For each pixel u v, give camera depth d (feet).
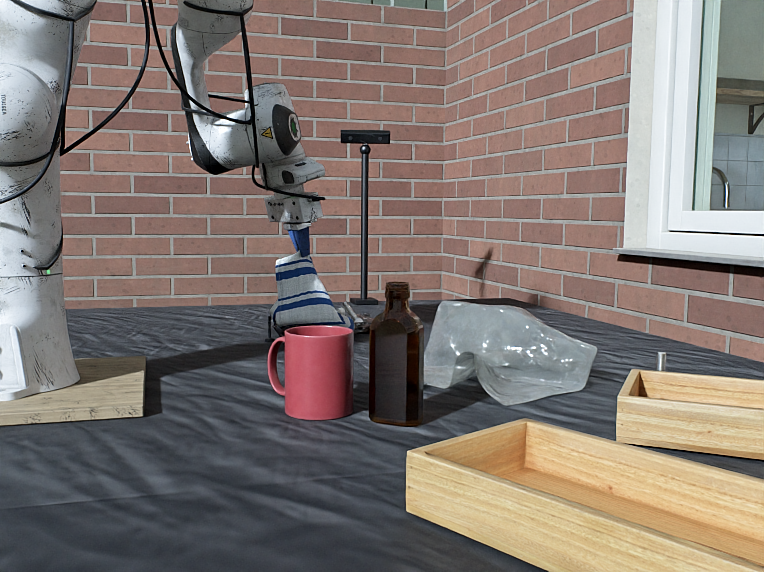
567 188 6.462
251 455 2.432
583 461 2.096
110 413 2.819
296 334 3.017
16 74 2.728
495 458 2.146
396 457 2.427
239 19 3.722
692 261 5.015
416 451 1.945
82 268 7.981
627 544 1.493
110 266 8.062
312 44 8.463
